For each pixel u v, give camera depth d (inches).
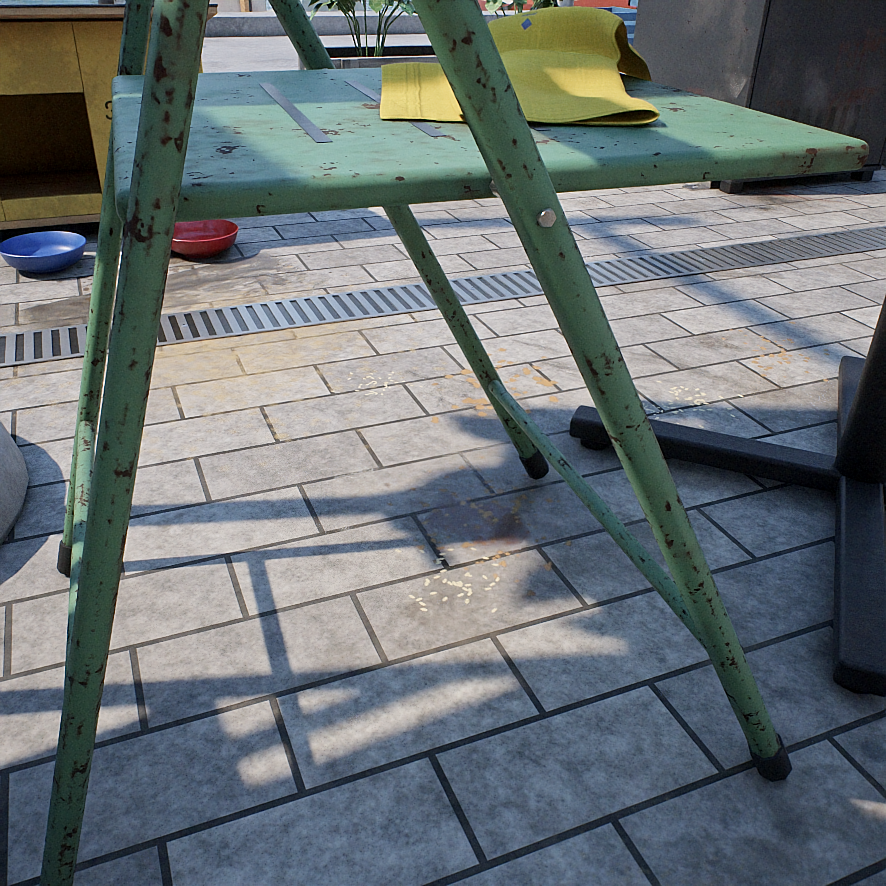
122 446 14.32
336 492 37.75
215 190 13.94
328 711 27.08
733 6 78.96
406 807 24.15
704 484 38.96
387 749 25.86
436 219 74.77
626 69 26.02
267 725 26.55
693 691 28.14
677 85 88.03
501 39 25.79
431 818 23.87
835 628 29.41
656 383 47.81
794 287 61.81
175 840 23.12
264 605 31.29
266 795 24.39
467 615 31.07
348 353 50.35
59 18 59.39
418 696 27.70
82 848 22.86
